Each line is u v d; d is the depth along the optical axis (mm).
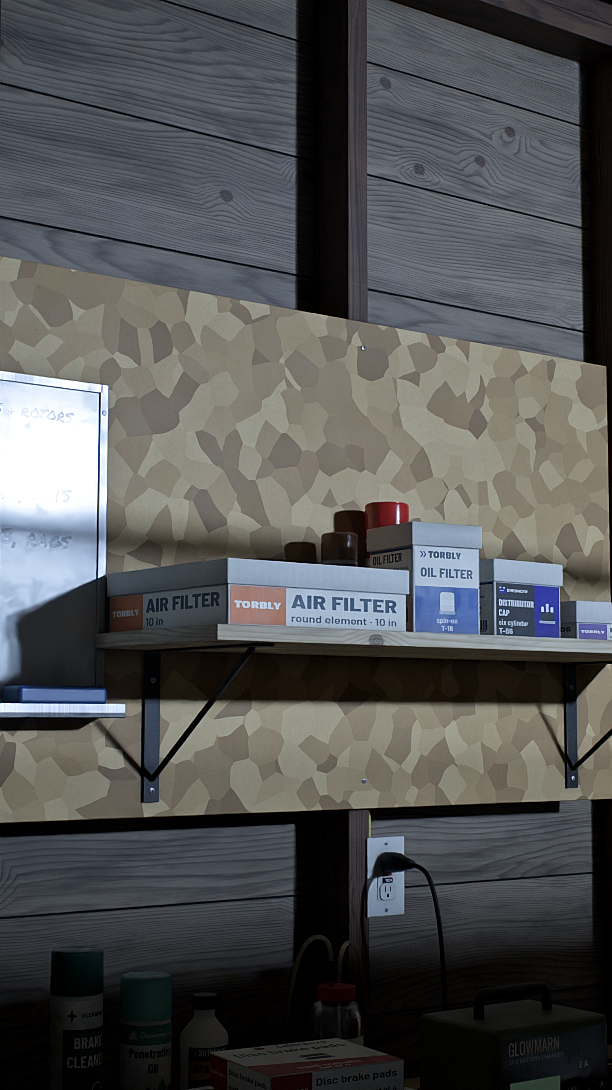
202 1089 1951
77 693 2041
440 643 2089
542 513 2634
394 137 2650
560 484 2664
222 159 2444
